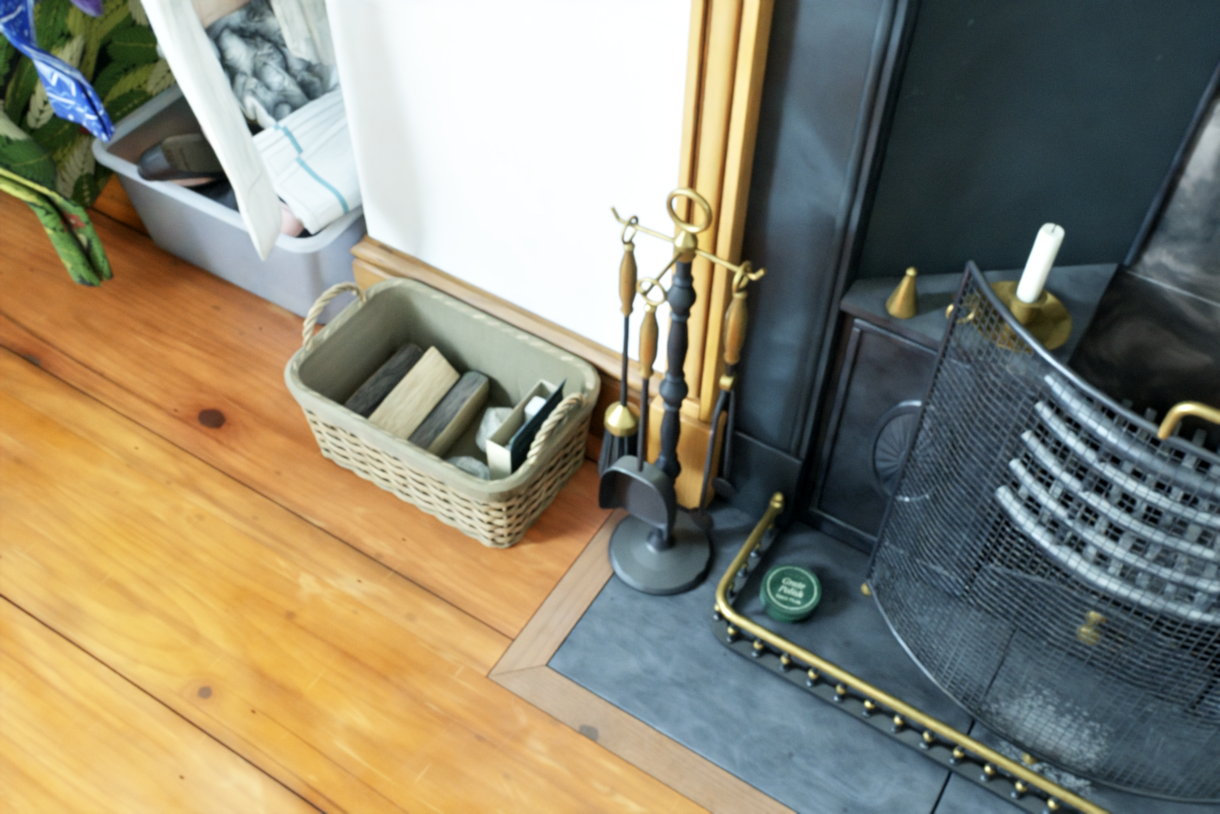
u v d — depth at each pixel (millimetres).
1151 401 1389
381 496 1586
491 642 1447
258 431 1654
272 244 1532
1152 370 1360
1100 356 1386
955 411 1178
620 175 1325
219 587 1491
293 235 1675
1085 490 1189
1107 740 1379
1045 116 1123
